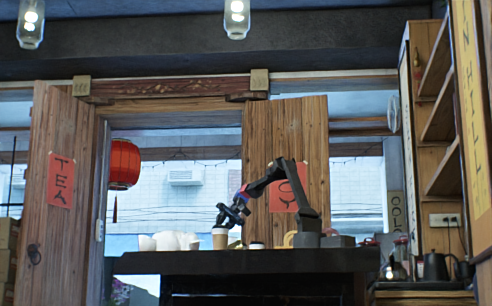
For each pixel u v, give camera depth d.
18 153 7.612
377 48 4.885
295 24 4.967
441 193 3.938
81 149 5.103
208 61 5.112
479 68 2.381
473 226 2.592
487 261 2.433
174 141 7.485
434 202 4.001
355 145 7.262
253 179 4.991
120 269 2.494
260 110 5.123
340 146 7.275
